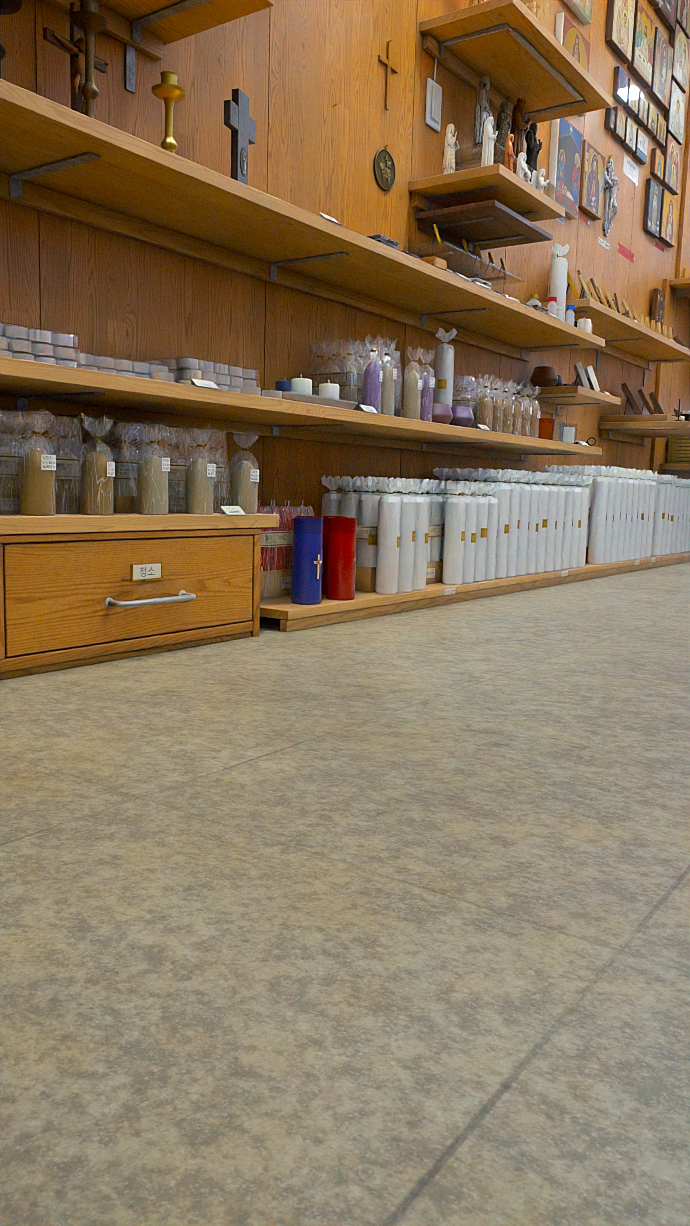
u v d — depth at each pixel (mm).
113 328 1735
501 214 2479
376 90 2338
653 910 638
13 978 527
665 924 617
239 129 1648
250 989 522
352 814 808
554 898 652
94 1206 363
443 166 2478
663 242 4287
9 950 558
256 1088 437
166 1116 415
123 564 1462
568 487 2965
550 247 3288
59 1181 375
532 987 533
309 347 2223
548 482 2861
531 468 3348
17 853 702
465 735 1082
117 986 521
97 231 1682
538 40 2496
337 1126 412
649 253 4158
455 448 2831
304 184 2146
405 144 2470
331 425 2012
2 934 577
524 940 589
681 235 4467
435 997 520
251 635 1742
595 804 853
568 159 3271
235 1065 453
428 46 2481
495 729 1113
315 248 1913
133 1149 394
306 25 2094
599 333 3569
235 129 1642
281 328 2131
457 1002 515
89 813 792
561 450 2894
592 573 3175
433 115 2537
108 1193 370
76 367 1461
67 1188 372
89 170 1474
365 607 2022
